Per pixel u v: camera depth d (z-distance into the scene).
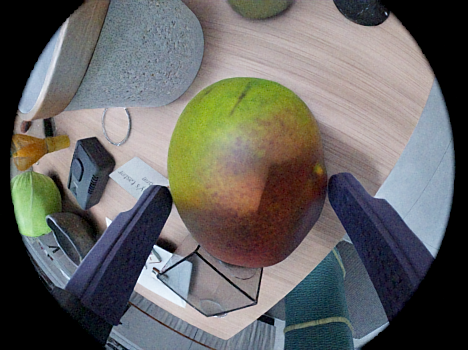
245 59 0.147
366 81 0.124
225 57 0.151
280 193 0.067
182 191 0.080
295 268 0.200
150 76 0.112
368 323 1.155
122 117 0.204
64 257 1.102
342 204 0.078
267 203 0.068
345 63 0.125
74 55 0.054
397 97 0.119
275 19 0.129
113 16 0.060
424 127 0.673
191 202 0.078
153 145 0.202
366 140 0.139
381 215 0.054
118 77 0.090
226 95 0.063
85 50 0.057
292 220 0.074
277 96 0.058
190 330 1.082
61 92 0.063
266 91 0.059
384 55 0.112
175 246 0.246
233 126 0.060
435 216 0.760
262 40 0.138
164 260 0.260
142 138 0.204
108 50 0.070
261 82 0.063
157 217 0.087
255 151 0.060
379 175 0.143
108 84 0.088
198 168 0.069
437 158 0.683
